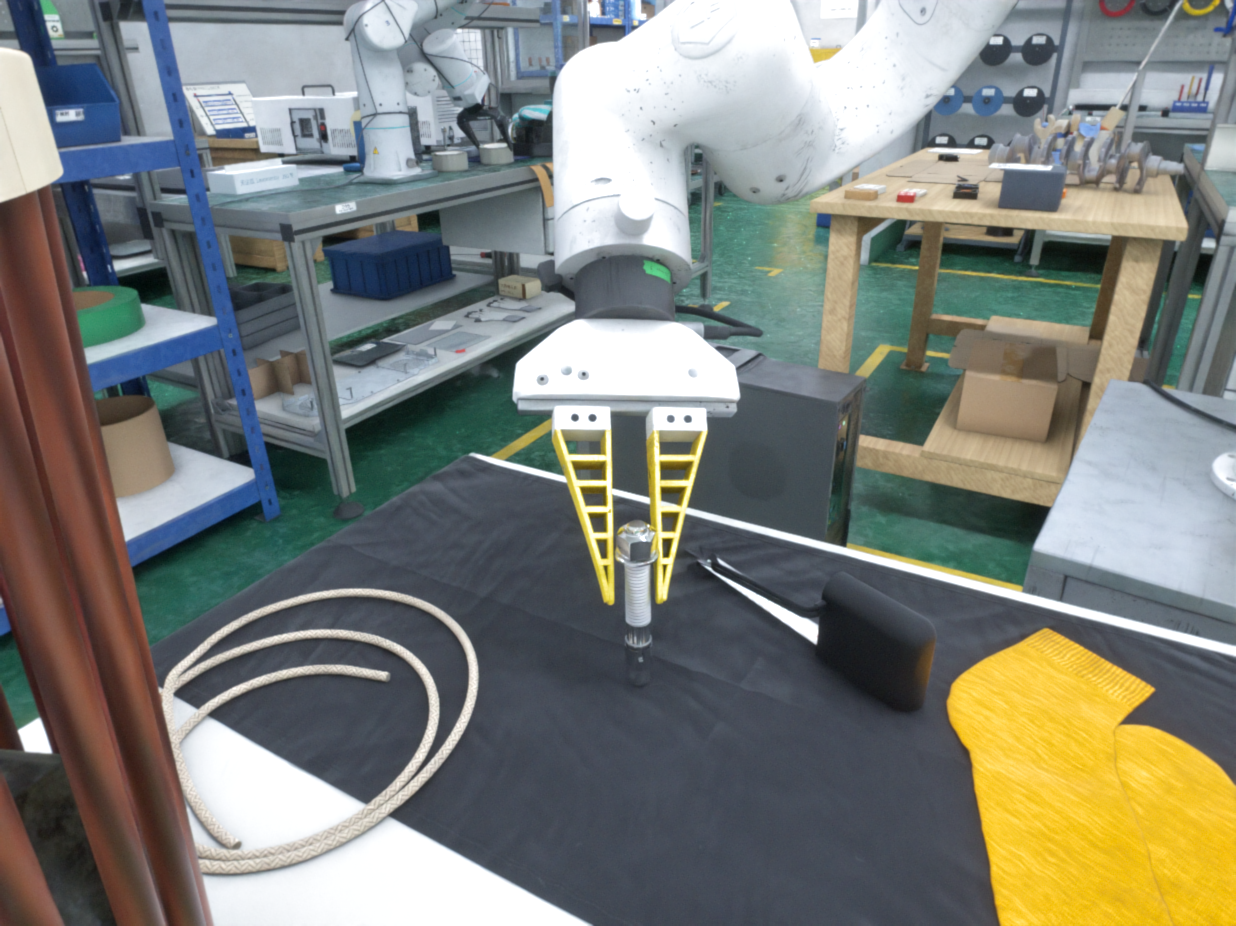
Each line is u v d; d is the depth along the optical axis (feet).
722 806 1.159
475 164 8.222
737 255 15.511
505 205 8.607
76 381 0.465
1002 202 5.255
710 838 1.111
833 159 1.542
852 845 1.095
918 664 1.270
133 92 6.165
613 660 1.450
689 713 1.327
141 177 6.360
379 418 8.676
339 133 8.665
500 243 8.838
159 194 6.510
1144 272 4.927
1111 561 1.980
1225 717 1.285
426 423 8.528
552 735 1.290
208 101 14.789
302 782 1.215
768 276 13.968
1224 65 13.213
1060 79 14.443
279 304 8.586
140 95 14.199
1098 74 14.132
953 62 1.412
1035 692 1.334
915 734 1.273
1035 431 6.148
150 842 0.595
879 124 1.519
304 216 5.786
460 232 9.054
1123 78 13.974
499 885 1.056
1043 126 6.864
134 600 0.606
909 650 1.263
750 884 1.047
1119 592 1.962
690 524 1.870
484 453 7.841
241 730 1.310
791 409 4.974
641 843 1.107
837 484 5.180
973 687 1.351
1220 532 2.087
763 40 1.236
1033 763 1.204
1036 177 5.102
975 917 0.996
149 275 15.014
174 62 5.288
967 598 1.591
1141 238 4.865
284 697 1.379
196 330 5.886
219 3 5.953
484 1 8.522
